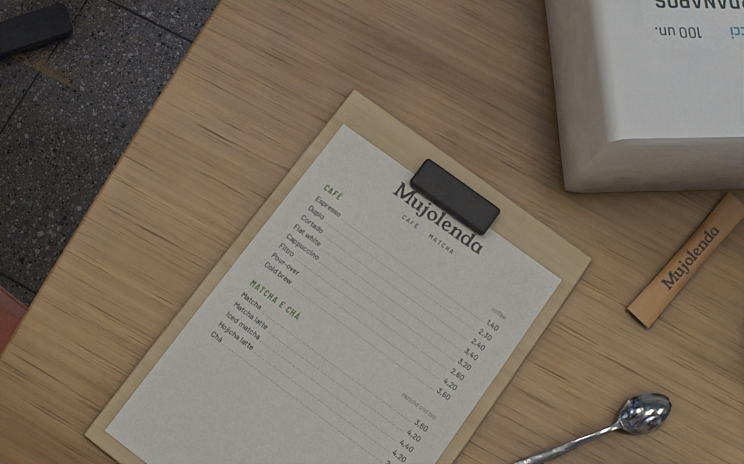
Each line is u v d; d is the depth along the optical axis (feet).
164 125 1.807
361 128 1.816
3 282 4.135
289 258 1.750
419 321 1.739
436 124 1.840
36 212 4.214
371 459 1.678
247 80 1.837
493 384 1.722
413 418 1.699
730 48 1.573
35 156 4.271
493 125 1.847
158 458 1.656
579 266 1.781
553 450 1.700
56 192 4.240
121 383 1.695
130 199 1.771
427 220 1.782
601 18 1.575
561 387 1.741
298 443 1.677
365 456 1.679
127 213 1.765
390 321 1.735
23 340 1.701
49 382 1.687
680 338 1.775
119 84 4.371
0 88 4.333
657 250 1.811
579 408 1.735
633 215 1.824
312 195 1.779
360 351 1.720
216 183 1.788
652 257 1.807
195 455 1.661
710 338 1.779
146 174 1.784
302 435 1.681
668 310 1.786
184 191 1.781
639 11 1.575
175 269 1.747
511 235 1.786
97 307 1.723
